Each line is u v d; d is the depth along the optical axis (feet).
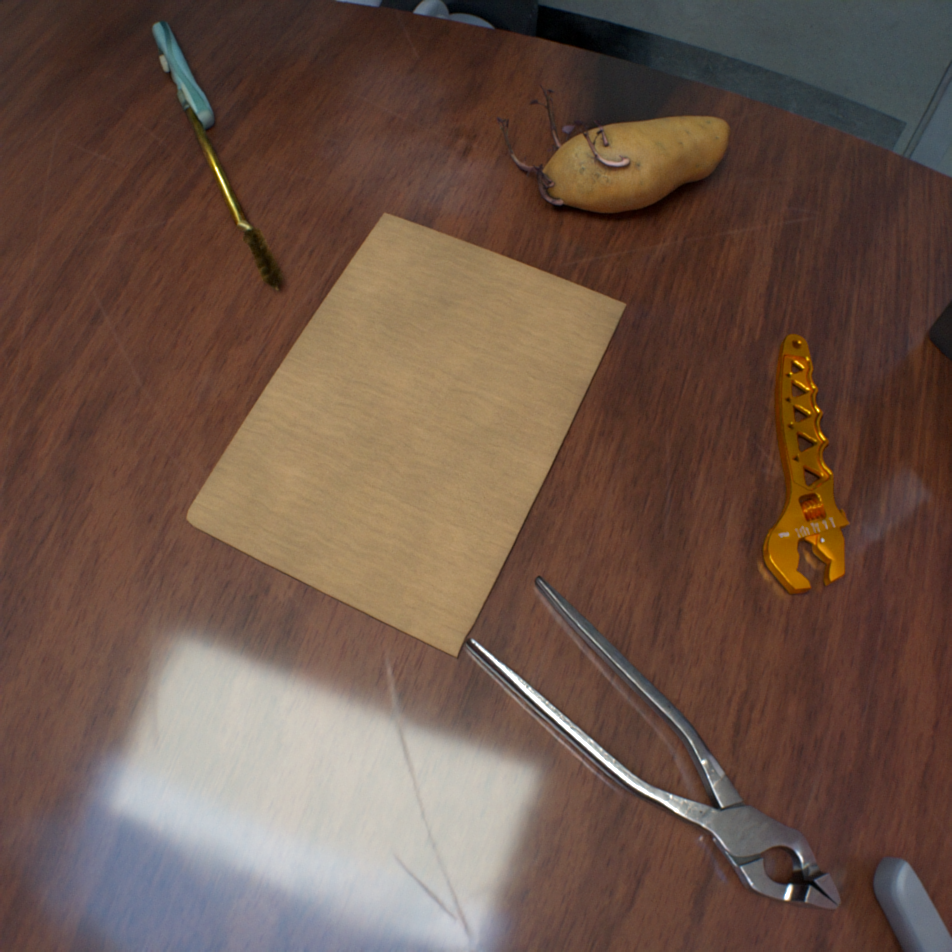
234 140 1.654
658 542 1.300
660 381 1.418
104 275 1.511
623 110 1.694
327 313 1.453
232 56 1.776
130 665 1.212
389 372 1.405
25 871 1.070
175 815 1.121
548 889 1.088
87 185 1.612
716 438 1.374
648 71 1.753
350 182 1.598
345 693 1.203
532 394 1.389
